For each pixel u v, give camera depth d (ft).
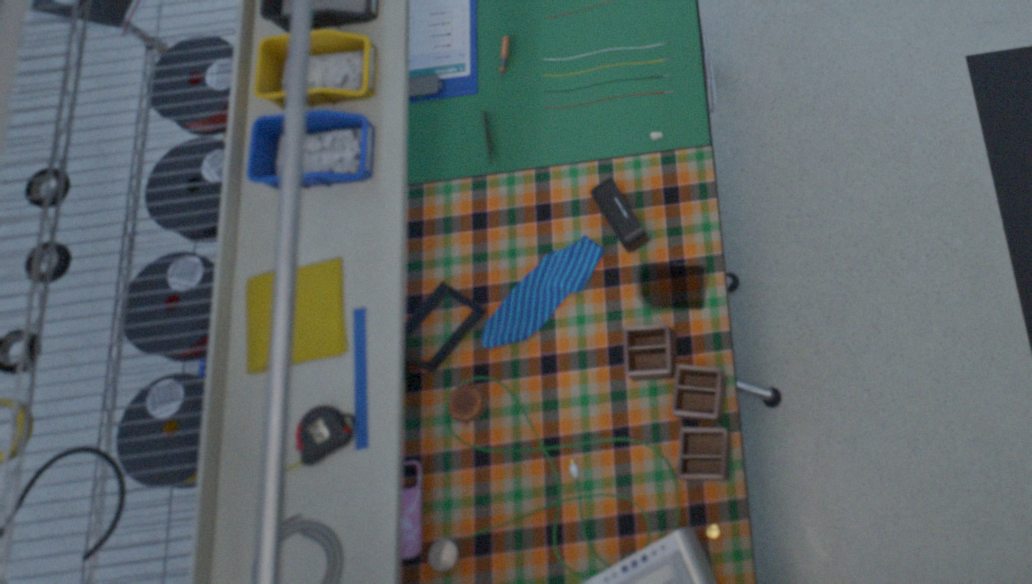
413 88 7.660
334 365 5.523
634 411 6.781
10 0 2.985
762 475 8.891
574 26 7.845
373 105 6.076
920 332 9.288
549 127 7.547
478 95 7.663
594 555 6.468
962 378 9.127
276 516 3.599
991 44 10.307
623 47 7.764
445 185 7.409
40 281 6.198
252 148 5.742
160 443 7.009
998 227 9.617
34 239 9.925
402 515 6.561
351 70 6.109
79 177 10.144
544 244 7.221
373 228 5.797
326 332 5.565
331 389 5.477
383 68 6.163
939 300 9.388
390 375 5.493
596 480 6.632
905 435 8.968
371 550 5.176
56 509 9.003
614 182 7.165
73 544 8.892
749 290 9.486
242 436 5.405
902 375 9.156
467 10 7.916
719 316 6.990
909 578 8.551
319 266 5.708
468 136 7.545
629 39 7.787
